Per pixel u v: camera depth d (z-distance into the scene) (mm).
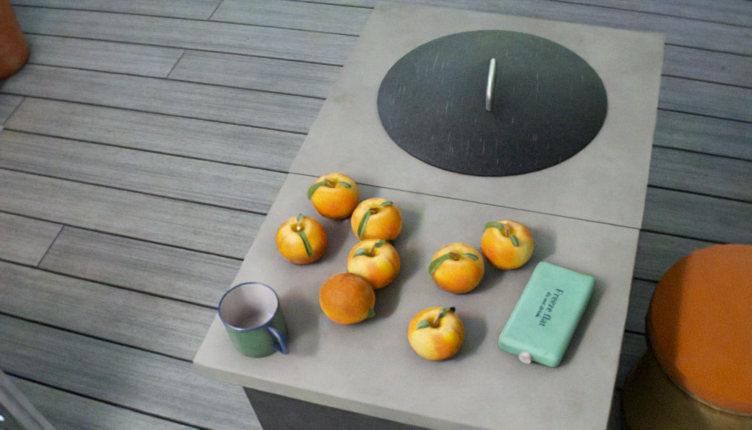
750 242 1884
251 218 2060
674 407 1411
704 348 1312
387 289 1284
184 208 2101
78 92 2445
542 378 1162
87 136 2312
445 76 1569
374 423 1312
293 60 2453
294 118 2282
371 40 1683
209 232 2042
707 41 2362
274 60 2454
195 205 2104
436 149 1455
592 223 1333
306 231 1282
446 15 1718
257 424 1696
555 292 1216
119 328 1878
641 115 1483
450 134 1472
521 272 1283
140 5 2714
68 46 2604
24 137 2337
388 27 1707
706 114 2166
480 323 1230
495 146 1445
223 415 1715
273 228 1382
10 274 2008
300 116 2285
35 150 2295
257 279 1317
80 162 2245
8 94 2488
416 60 1616
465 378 1173
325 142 1502
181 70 2464
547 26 1669
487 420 1128
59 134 2330
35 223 2112
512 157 1428
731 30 2388
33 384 1796
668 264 1866
